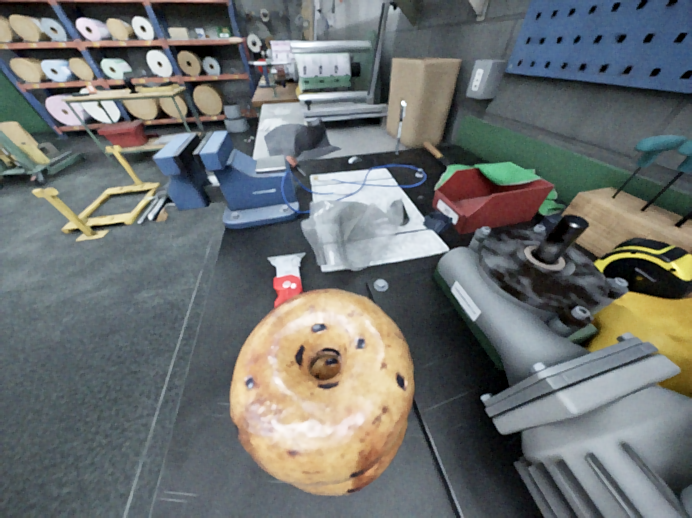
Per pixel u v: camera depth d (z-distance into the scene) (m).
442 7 0.733
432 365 0.224
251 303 0.295
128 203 2.258
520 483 0.163
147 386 1.027
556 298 0.161
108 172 2.841
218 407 0.210
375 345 0.122
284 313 0.134
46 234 1.891
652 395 0.110
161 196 0.403
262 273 0.334
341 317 0.134
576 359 0.124
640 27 0.334
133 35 3.579
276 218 0.419
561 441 0.115
